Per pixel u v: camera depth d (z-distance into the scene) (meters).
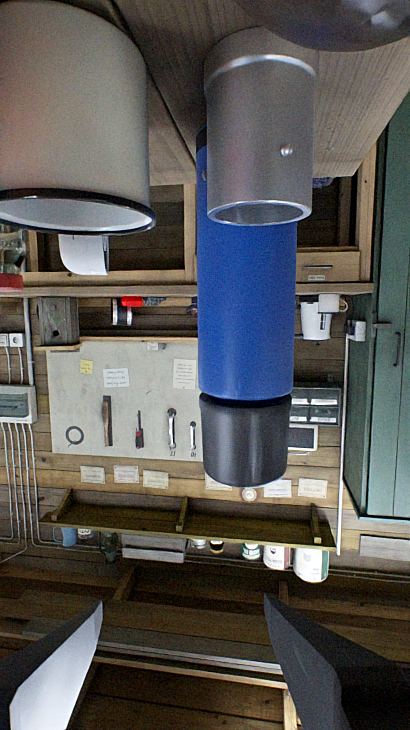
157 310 2.061
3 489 2.358
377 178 1.478
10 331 2.209
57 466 2.280
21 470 2.316
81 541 2.325
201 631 1.732
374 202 1.515
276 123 0.177
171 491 2.191
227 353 0.266
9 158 0.161
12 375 2.244
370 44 0.059
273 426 0.277
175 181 0.385
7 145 0.161
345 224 1.784
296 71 0.177
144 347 2.074
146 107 0.193
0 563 2.402
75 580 2.296
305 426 1.914
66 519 2.128
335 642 0.137
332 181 1.845
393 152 1.434
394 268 1.487
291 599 2.138
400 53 0.190
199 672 1.615
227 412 0.272
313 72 0.184
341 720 0.115
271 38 0.170
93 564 2.333
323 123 0.262
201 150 0.264
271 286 0.259
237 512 2.148
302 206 0.190
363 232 1.403
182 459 2.128
